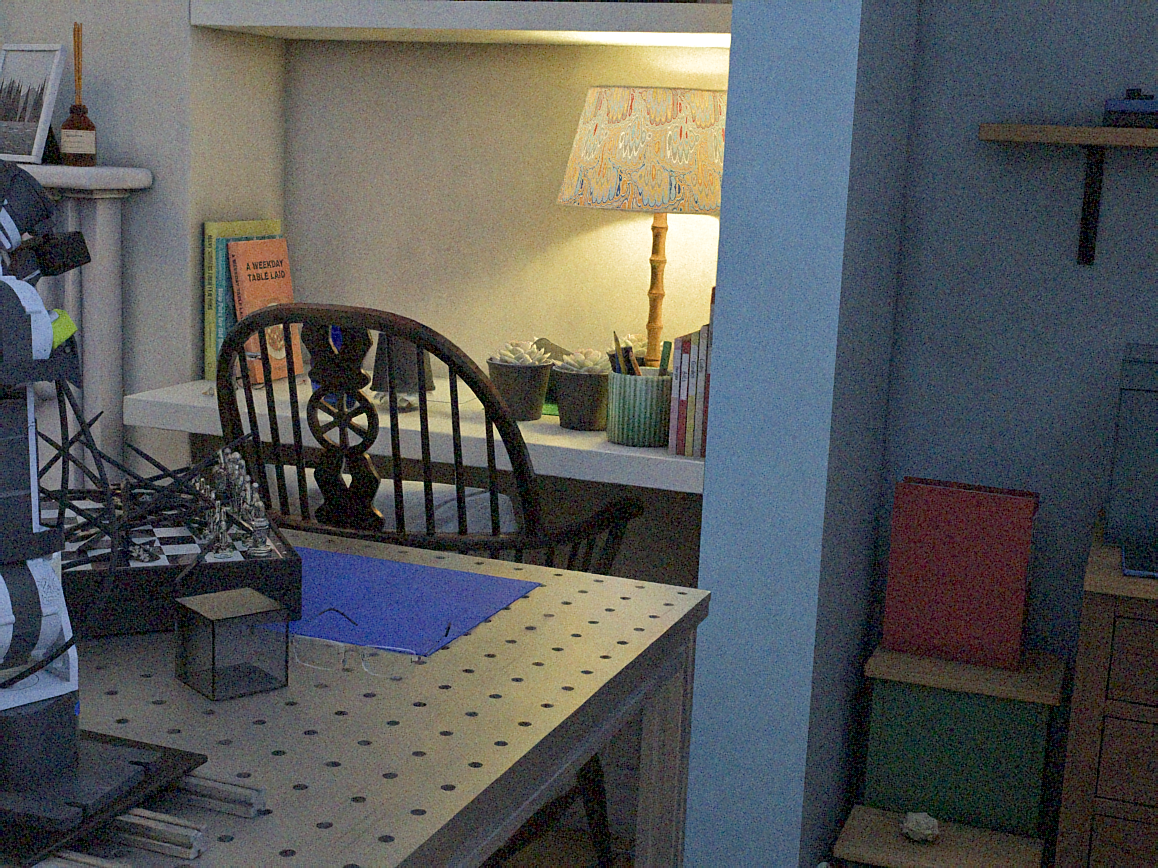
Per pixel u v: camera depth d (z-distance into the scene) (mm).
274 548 1674
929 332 2506
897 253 2473
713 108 2305
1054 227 2414
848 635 2410
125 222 2654
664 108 2288
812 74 2028
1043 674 2386
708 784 2235
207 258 2642
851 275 2121
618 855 2746
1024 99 2401
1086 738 2097
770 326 2099
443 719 1384
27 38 2666
